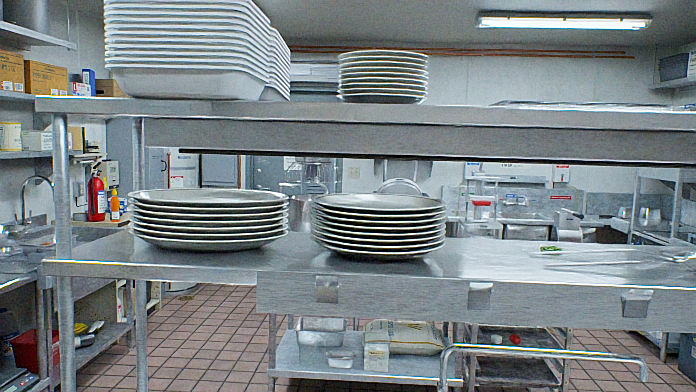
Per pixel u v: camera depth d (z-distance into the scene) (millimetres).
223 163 5385
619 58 5140
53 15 3807
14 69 3022
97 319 3919
